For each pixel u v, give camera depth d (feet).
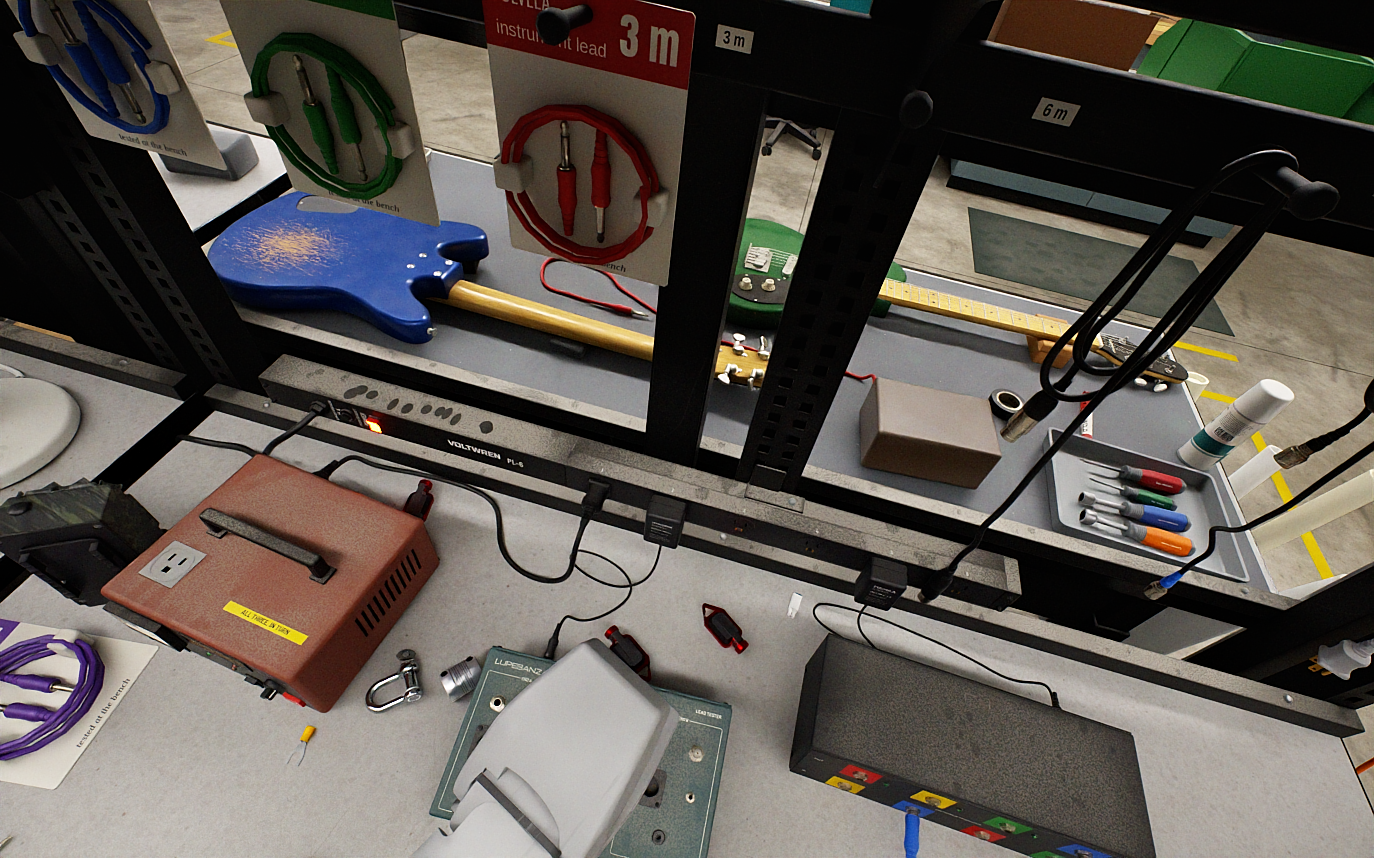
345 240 3.336
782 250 4.007
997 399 3.418
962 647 2.483
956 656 2.454
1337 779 2.320
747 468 2.270
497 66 1.306
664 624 2.390
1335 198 0.956
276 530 2.061
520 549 2.524
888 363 3.606
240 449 2.609
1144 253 1.226
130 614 1.860
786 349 1.823
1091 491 3.114
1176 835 2.121
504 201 4.244
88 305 3.178
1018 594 2.160
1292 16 0.474
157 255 2.231
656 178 1.366
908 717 1.947
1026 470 3.173
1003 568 2.222
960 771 1.860
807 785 2.079
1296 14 0.472
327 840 1.820
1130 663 2.417
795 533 2.231
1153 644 4.630
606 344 3.256
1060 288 9.322
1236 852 2.109
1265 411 2.978
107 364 2.755
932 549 2.238
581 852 0.993
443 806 1.758
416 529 2.138
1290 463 1.563
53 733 1.868
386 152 1.464
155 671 2.059
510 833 1.014
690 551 2.618
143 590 1.878
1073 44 1.730
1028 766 1.894
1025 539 2.762
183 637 1.853
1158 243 1.227
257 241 3.236
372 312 3.017
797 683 2.303
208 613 1.857
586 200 1.485
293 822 1.838
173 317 2.635
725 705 1.954
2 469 2.389
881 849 1.983
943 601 2.492
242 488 2.148
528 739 1.053
